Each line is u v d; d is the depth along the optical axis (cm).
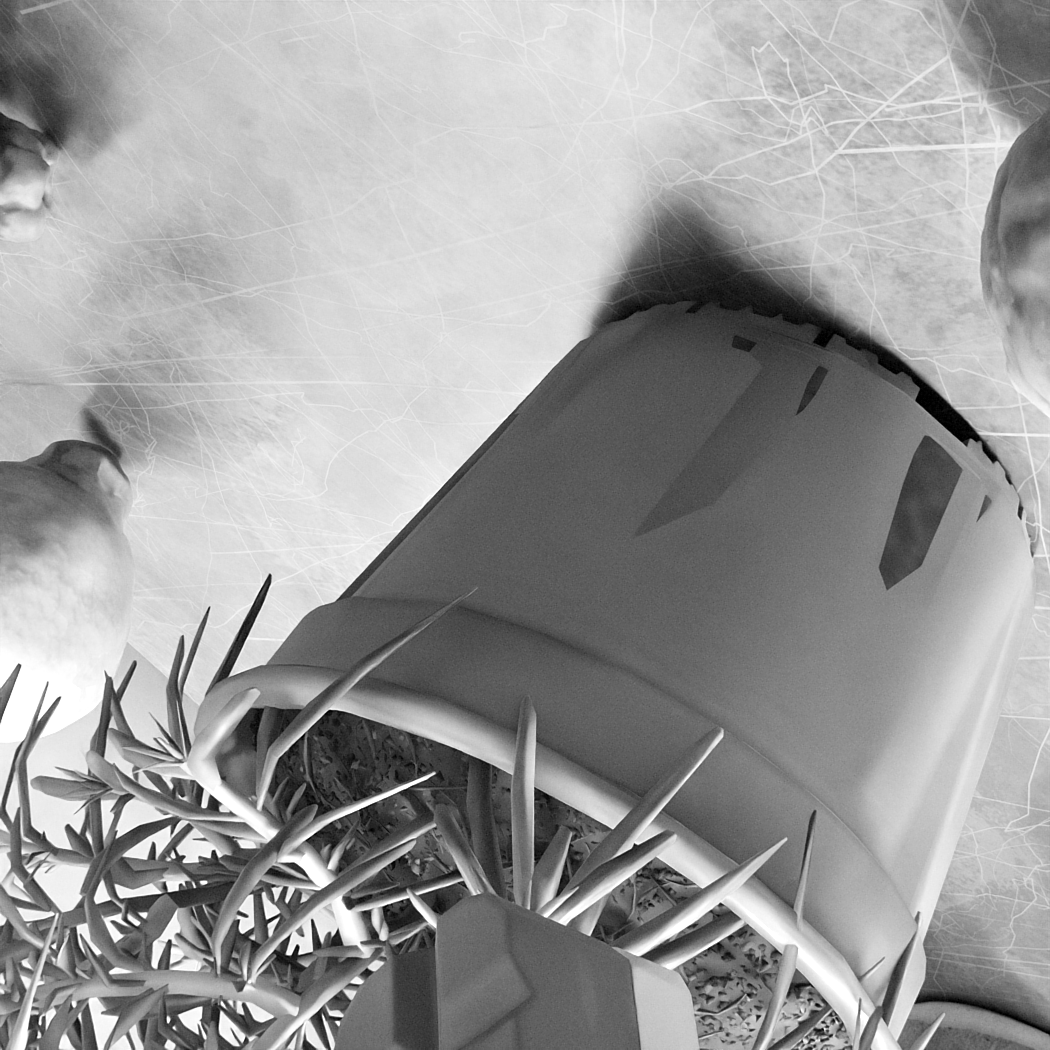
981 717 32.4
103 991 26.9
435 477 44.3
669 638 29.2
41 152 40.5
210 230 41.1
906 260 31.2
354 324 41.1
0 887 26.4
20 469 49.3
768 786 28.3
